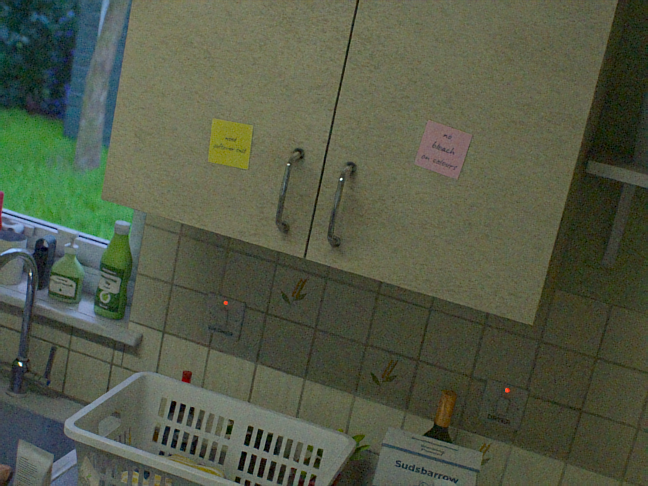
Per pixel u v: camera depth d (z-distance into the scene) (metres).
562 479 2.066
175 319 2.271
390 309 2.114
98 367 2.355
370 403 2.164
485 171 1.680
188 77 1.810
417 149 1.708
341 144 1.747
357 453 2.097
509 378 2.062
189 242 2.227
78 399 2.388
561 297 2.002
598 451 2.033
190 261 2.234
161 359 2.300
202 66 1.799
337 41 1.717
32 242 2.512
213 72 1.794
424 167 1.708
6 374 2.437
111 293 2.327
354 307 2.137
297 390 2.211
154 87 1.834
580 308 1.994
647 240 1.933
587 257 1.973
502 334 2.051
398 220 1.740
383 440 1.970
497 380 2.067
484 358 2.071
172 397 2.077
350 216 1.764
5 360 2.432
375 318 2.127
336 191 1.719
